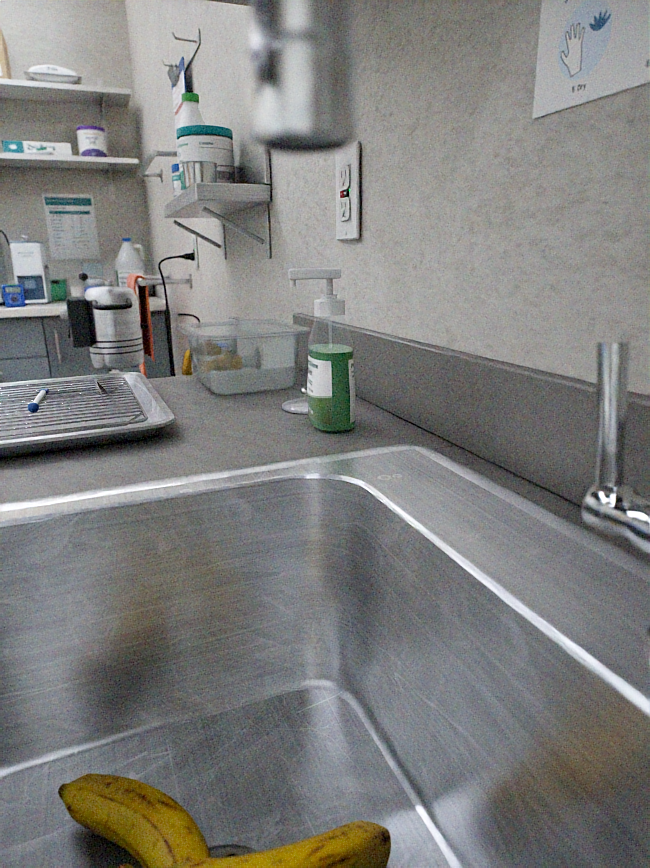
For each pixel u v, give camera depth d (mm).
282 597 514
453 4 522
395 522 429
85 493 460
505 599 317
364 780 439
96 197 2935
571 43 406
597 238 408
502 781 330
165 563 467
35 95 2638
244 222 1267
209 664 500
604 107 389
